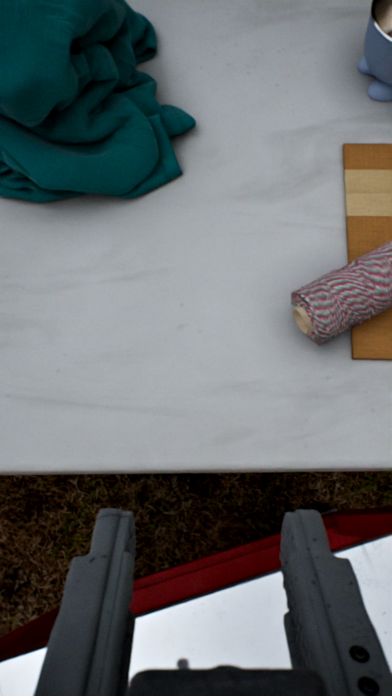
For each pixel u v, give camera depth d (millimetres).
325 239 504
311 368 472
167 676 87
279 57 560
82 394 473
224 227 510
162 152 516
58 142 500
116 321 489
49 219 519
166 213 516
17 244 513
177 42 569
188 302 492
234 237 507
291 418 461
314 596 146
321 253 500
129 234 512
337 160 525
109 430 464
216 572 921
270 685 86
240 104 546
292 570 157
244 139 535
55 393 474
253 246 504
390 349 470
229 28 572
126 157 490
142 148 492
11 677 417
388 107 539
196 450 457
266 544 943
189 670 89
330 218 509
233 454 455
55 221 518
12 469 459
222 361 476
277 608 423
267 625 420
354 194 510
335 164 524
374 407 461
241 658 415
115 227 514
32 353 484
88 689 120
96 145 501
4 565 1146
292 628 164
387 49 484
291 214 512
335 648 131
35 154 476
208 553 1138
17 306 497
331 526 947
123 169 492
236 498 1167
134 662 416
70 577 150
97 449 460
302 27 569
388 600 422
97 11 436
